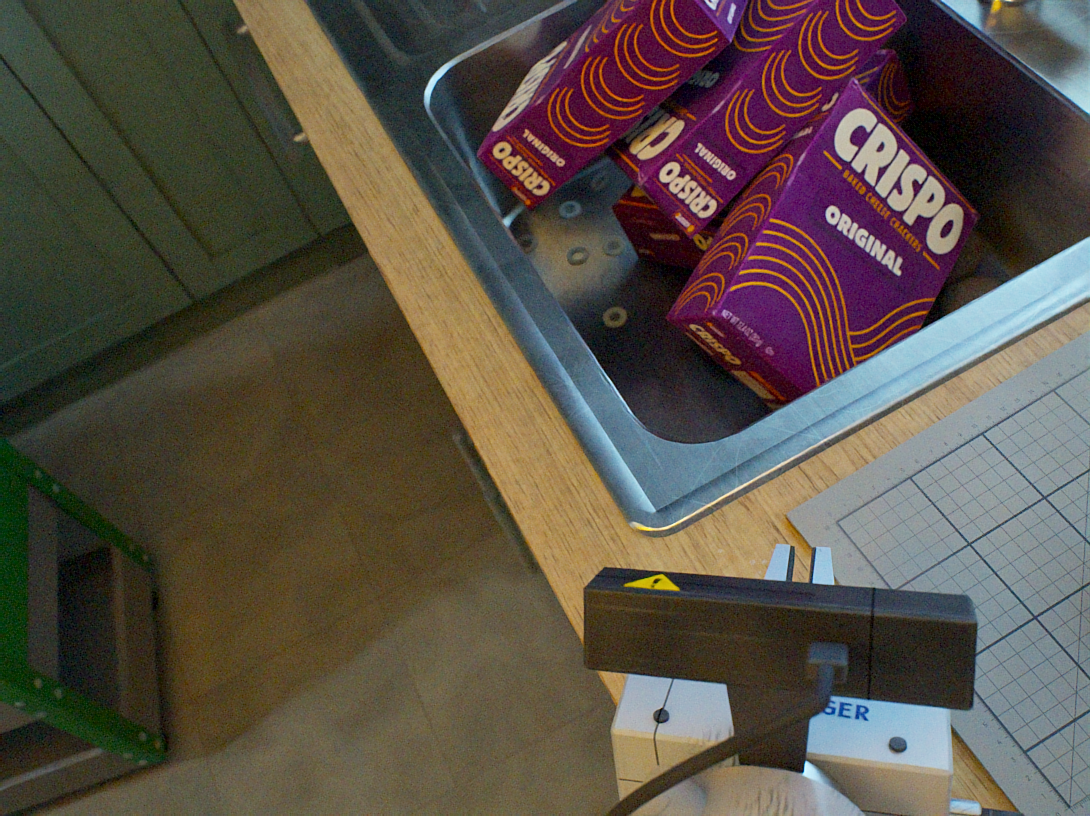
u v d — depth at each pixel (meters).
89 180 1.630
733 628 0.340
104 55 1.508
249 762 1.577
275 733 1.592
